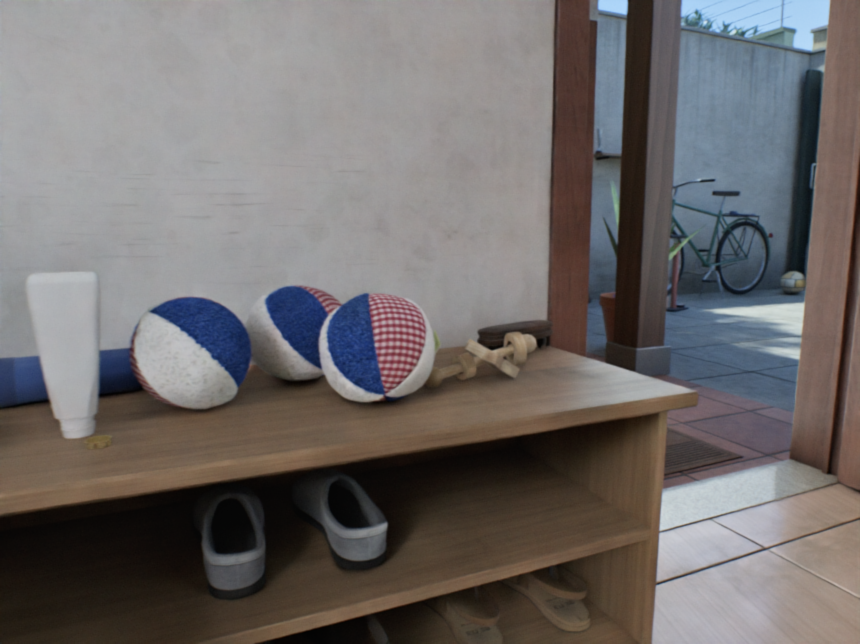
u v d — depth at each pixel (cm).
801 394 154.1
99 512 77.5
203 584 62.4
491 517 77.2
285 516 77.4
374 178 86.8
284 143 81.1
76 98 70.7
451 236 93.0
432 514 78.1
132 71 72.7
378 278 89.2
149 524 75.1
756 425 186.7
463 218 93.4
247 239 80.9
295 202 82.8
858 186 137.4
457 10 88.3
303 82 81.0
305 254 84.3
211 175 78.0
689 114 531.3
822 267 147.0
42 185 70.6
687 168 539.0
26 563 65.9
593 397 66.9
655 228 241.0
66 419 52.7
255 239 81.3
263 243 81.8
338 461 52.3
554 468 93.0
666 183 240.1
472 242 94.6
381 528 65.6
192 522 73.5
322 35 81.1
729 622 92.8
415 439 55.1
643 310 244.4
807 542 116.3
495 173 94.5
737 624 92.3
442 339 94.9
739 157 563.1
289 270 83.7
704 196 551.9
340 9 81.5
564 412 61.8
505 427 58.9
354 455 52.9
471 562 66.8
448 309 94.5
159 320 57.1
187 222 77.6
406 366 60.5
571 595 78.8
